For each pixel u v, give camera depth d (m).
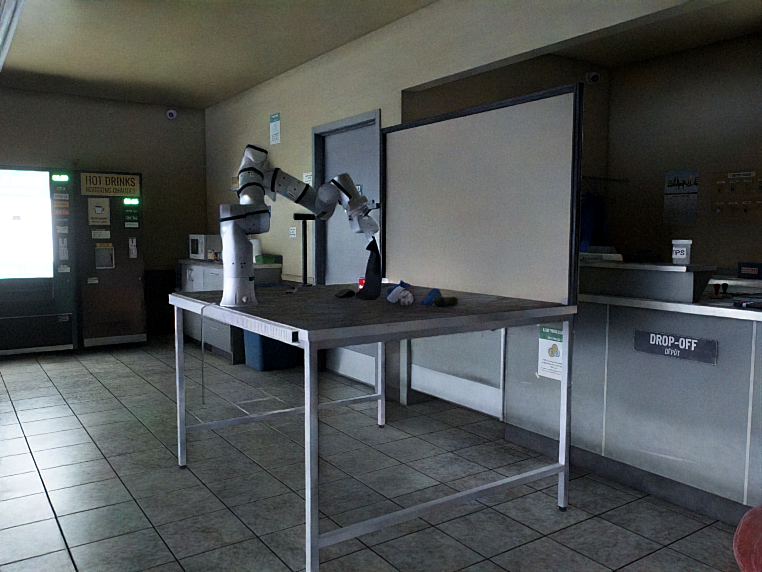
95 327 6.436
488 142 3.123
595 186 5.611
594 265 3.073
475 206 3.222
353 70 4.852
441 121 3.411
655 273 2.899
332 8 4.139
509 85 4.935
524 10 3.422
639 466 3.012
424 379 4.348
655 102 5.286
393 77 4.431
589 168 5.553
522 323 2.555
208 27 4.534
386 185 3.866
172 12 4.225
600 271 3.143
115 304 6.528
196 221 7.645
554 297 2.826
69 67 5.659
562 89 2.707
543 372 3.474
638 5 2.868
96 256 6.390
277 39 4.812
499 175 3.072
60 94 6.723
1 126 6.443
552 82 5.207
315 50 5.101
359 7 4.119
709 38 4.752
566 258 2.760
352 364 5.214
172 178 7.447
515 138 2.974
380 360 3.935
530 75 5.057
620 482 3.117
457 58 3.879
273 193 6.080
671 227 5.221
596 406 3.198
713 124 4.898
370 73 4.664
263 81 6.163
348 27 4.523
